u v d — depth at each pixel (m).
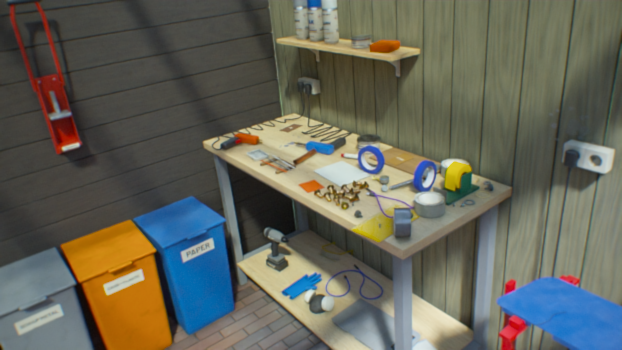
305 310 2.380
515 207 1.830
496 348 2.150
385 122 2.257
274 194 3.108
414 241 1.527
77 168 2.329
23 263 2.213
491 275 1.958
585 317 1.205
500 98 1.734
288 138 2.461
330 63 2.442
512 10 1.595
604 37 1.400
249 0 2.625
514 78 1.666
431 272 2.336
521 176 1.767
